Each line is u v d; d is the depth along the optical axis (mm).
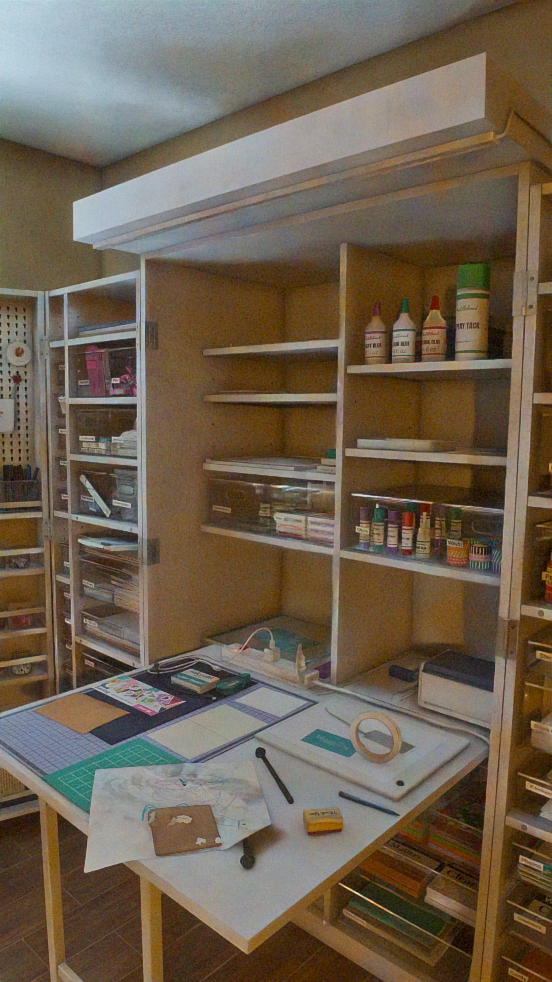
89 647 2146
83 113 2239
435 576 1837
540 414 1112
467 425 1738
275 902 897
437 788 1186
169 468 1837
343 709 1482
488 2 1581
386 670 1746
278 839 1037
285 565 2208
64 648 2198
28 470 2163
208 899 901
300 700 1547
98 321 2063
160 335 1773
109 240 1571
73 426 2033
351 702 1520
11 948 1724
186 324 1834
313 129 1091
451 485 1783
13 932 1782
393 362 1505
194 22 1696
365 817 1097
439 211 1271
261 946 1759
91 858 997
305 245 1553
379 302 1537
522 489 1101
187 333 1840
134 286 1871
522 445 1095
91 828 1053
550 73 1540
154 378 1771
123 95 2109
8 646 2222
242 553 2080
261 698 1556
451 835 1509
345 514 1610
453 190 1148
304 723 1412
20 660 2140
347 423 1584
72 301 1990
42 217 2593
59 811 1131
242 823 1058
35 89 2060
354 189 1209
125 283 1828
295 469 1703
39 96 2109
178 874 951
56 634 2174
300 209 1335
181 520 1885
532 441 1093
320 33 1743
